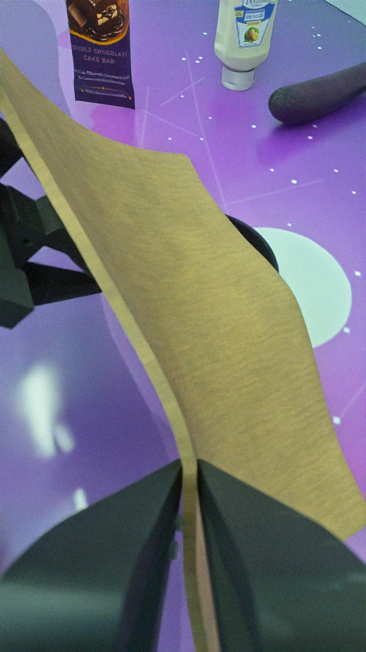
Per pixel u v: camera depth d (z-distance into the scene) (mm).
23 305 120
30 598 61
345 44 653
